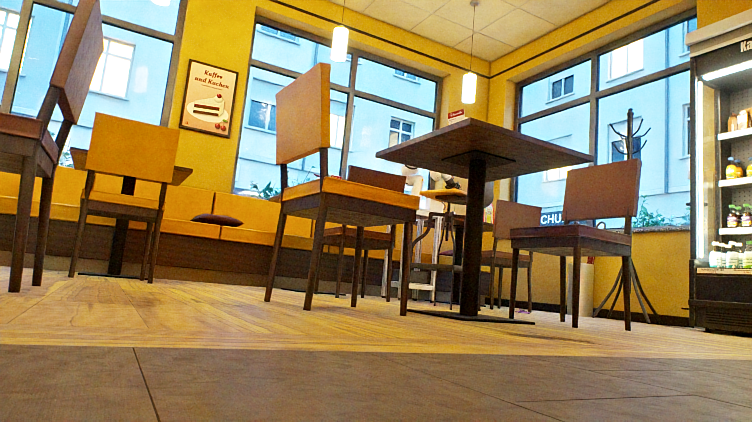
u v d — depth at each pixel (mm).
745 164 3451
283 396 441
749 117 3367
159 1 3574
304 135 1815
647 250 4104
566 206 2794
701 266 3239
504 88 5985
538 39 5602
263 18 5054
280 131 2016
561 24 5289
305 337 896
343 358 691
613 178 2589
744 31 3152
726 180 3386
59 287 1651
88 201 2569
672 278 3891
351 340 915
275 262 1978
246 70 4754
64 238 3452
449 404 470
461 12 5238
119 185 4059
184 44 4497
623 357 1070
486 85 6230
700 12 4018
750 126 3361
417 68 5910
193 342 710
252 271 4061
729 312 2995
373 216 1845
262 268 4103
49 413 333
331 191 1714
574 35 5146
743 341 2372
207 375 499
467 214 2224
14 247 1285
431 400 480
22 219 1296
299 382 506
